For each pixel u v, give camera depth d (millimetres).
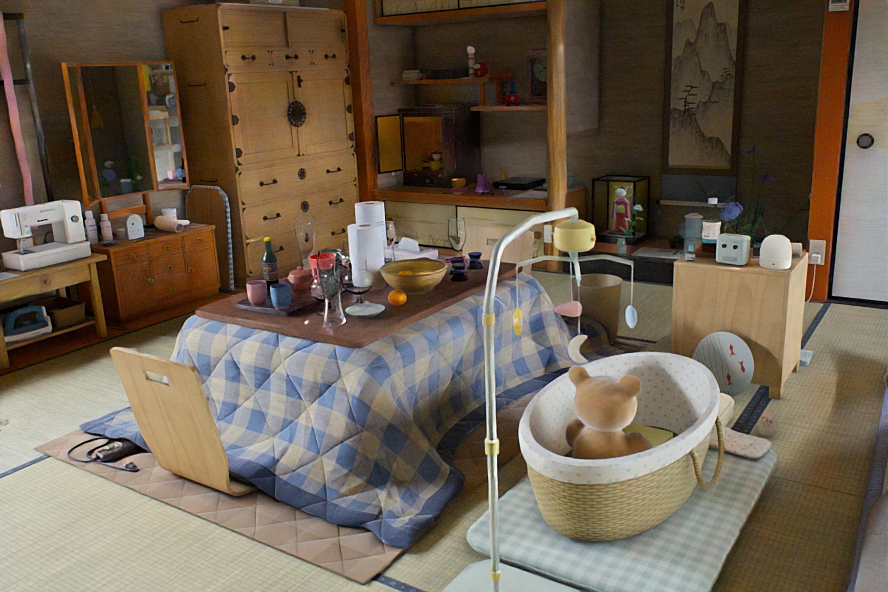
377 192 5366
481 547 1975
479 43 5316
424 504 2188
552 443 2265
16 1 3822
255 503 2275
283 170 4747
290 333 2492
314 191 4991
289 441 2407
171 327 3975
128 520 2231
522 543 1963
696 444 1973
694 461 1958
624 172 4970
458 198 5010
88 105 4039
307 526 2147
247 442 2460
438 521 2158
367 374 2292
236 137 4418
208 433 2179
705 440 2072
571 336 3217
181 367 2099
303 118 4834
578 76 4653
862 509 2049
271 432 2457
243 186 4501
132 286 4066
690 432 1947
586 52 4707
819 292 3915
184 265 4325
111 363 3498
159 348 3668
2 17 3690
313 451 2341
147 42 4439
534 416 2126
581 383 2036
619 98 4872
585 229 1801
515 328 1905
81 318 3808
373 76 5275
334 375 2336
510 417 2760
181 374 2116
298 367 2409
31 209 3550
